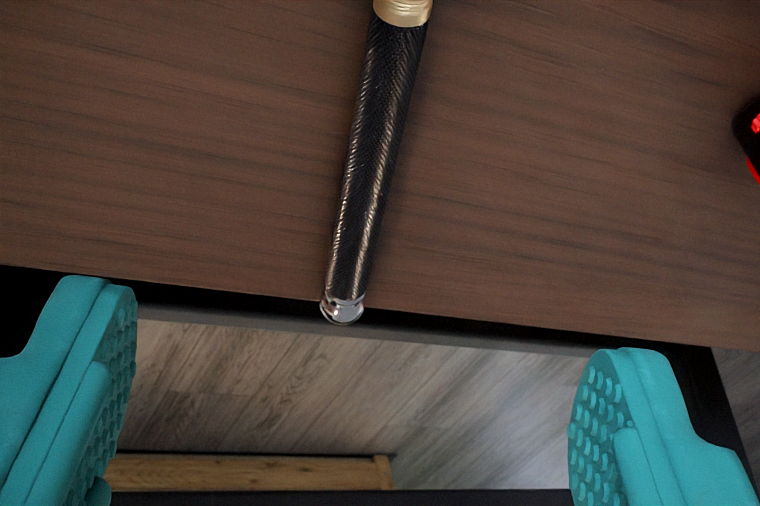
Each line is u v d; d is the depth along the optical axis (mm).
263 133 229
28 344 127
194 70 208
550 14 219
